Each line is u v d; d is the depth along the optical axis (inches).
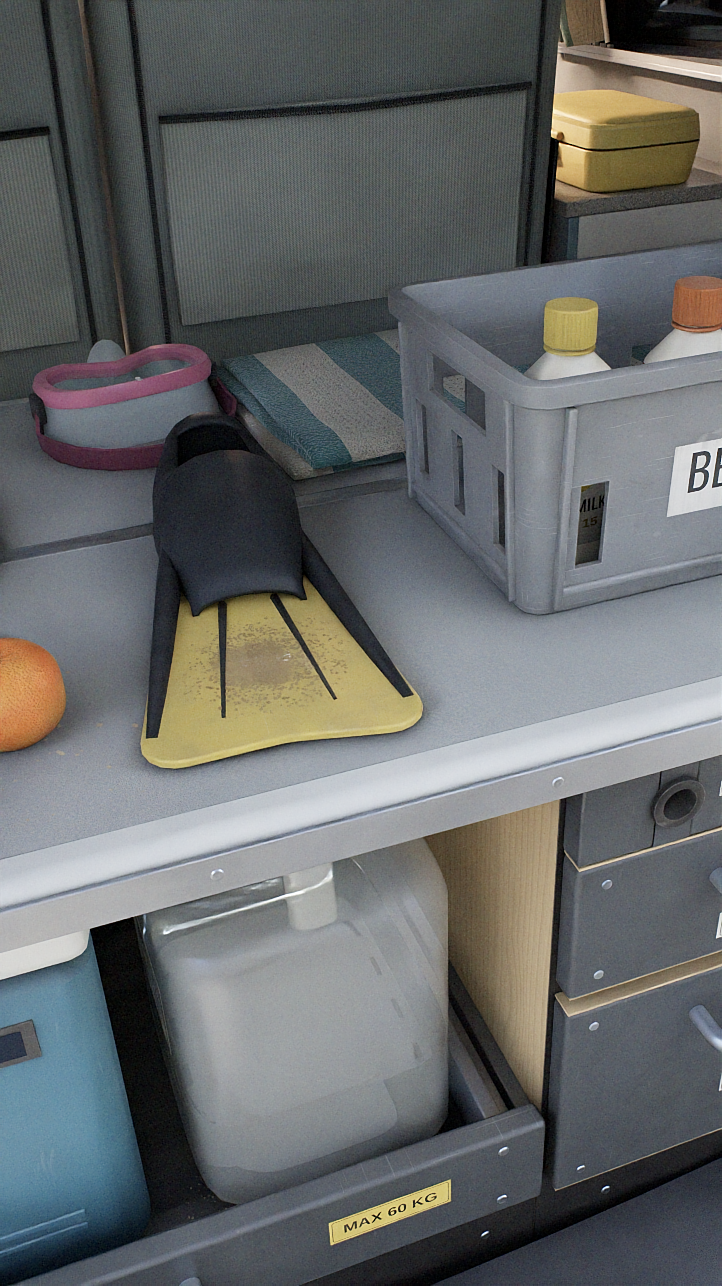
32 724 23.80
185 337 45.78
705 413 26.59
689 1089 32.87
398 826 23.20
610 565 27.97
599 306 33.42
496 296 32.22
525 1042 32.45
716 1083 33.20
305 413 37.55
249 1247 29.46
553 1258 33.79
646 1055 31.33
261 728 24.17
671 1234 34.05
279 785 23.12
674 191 50.06
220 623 27.68
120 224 43.31
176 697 25.25
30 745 24.25
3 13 37.70
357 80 42.62
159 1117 34.68
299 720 24.35
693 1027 31.45
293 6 40.52
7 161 39.93
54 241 41.86
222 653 26.58
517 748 23.92
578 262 32.63
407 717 24.29
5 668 23.68
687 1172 36.80
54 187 40.86
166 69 40.25
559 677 25.92
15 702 23.44
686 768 26.36
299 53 41.43
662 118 48.91
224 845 22.17
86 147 41.04
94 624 28.62
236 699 25.10
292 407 38.01
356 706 24.70
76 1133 28.23
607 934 28.27
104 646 27.75
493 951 33.40
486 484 28.31
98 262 43.26
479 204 46.63
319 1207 29.65
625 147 48.78
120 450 35.82
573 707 24.95
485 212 46.90
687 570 28.91
